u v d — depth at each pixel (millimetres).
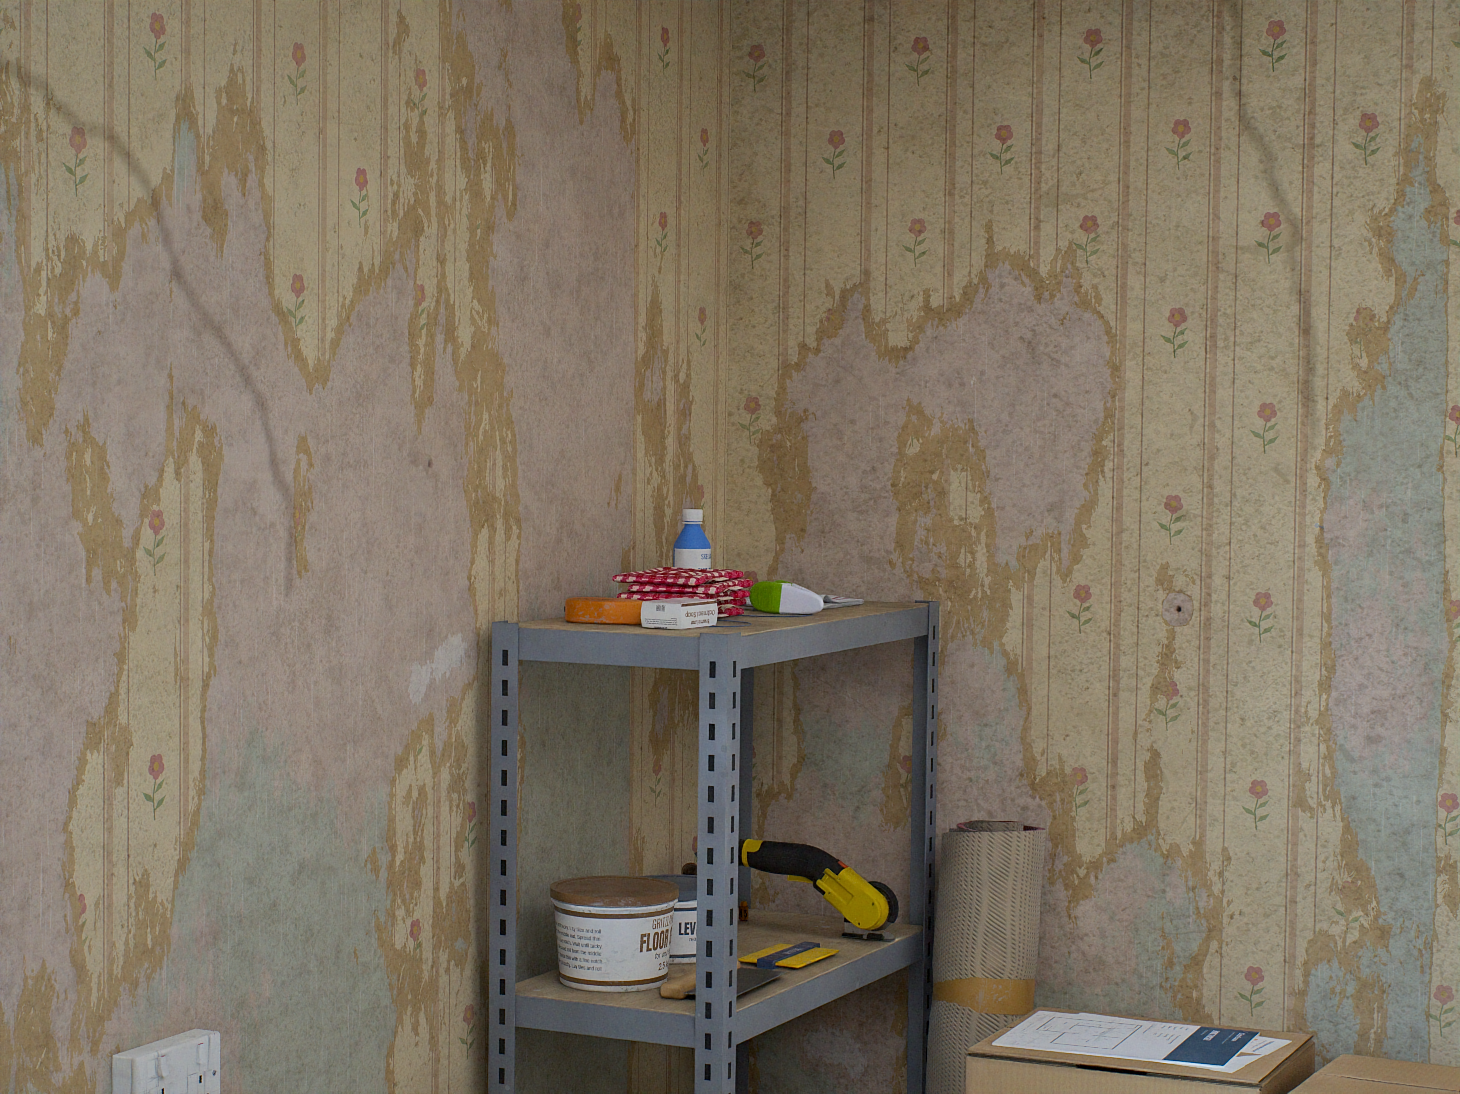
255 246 3206
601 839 4007
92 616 2966
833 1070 4299
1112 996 4102
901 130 4186
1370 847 3931
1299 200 3935
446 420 3590
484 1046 3731
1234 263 3979
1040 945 4147
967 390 4159
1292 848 3979
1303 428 3946
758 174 4289
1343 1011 3957
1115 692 4081
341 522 3383
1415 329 3874
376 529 3452
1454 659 3870
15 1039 2878
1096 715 4095
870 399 4225
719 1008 3532
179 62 3067
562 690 3889
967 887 4003
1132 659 4068
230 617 3187
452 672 3625
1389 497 3899
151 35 3022
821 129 4241
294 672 3305
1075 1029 3761
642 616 3631
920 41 4167
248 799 3230
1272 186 3951
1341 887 3951
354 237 3387
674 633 3555
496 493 3709
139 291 3018
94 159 2943
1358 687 3929
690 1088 4293
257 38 3195
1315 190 3925
